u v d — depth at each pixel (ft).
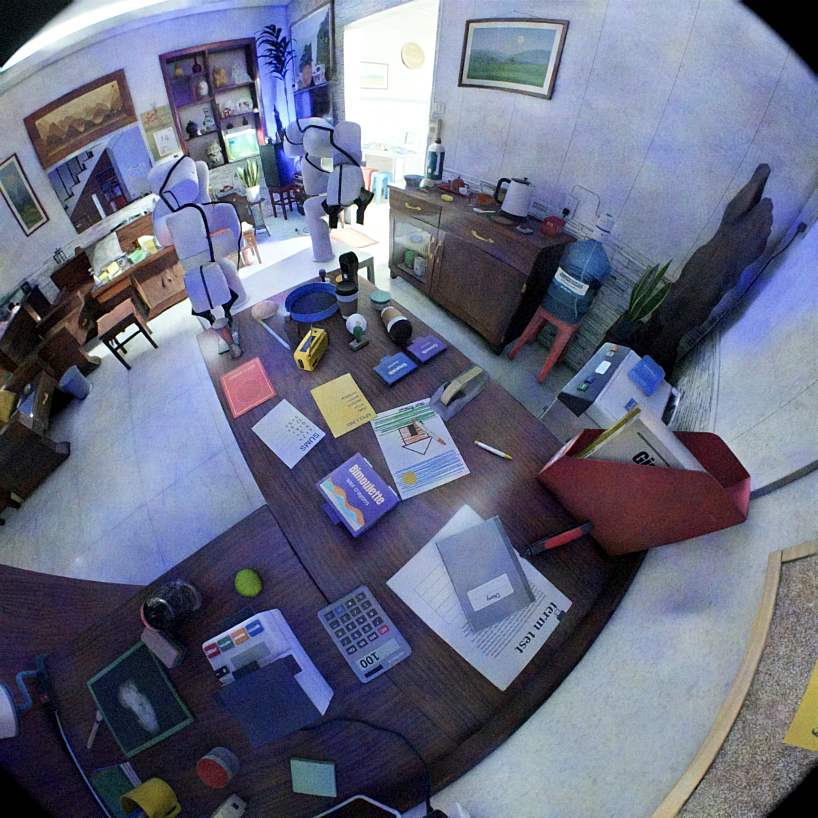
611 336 3.503
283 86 5.818
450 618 1.325
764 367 1.112
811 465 0.447
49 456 3.418
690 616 0.679
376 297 2.538
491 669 1.164
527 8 1.337
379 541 1.548
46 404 3.505
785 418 0.726
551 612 1.328
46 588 1.135
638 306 2.935
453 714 1.028
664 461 0.952
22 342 3.350
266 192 9.239
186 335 5.842
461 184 4.694
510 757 0.695
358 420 1.953
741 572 0.581
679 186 2.112
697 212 2.130
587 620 1.240
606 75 1.656
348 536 1.552
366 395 2.080
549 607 1.345
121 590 2.189
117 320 4.386
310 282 2.870
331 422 1.934
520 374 5.571
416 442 1.893
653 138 1.922
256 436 1.851
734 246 1.618
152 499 3.715
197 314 1.824
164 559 3.243
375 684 1.115
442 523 1.622
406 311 2.630
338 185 1.827
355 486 1.616
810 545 0.304
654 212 2.674
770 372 1.015
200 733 0.780
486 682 1.129
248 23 2.921
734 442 1.125
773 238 1.363
